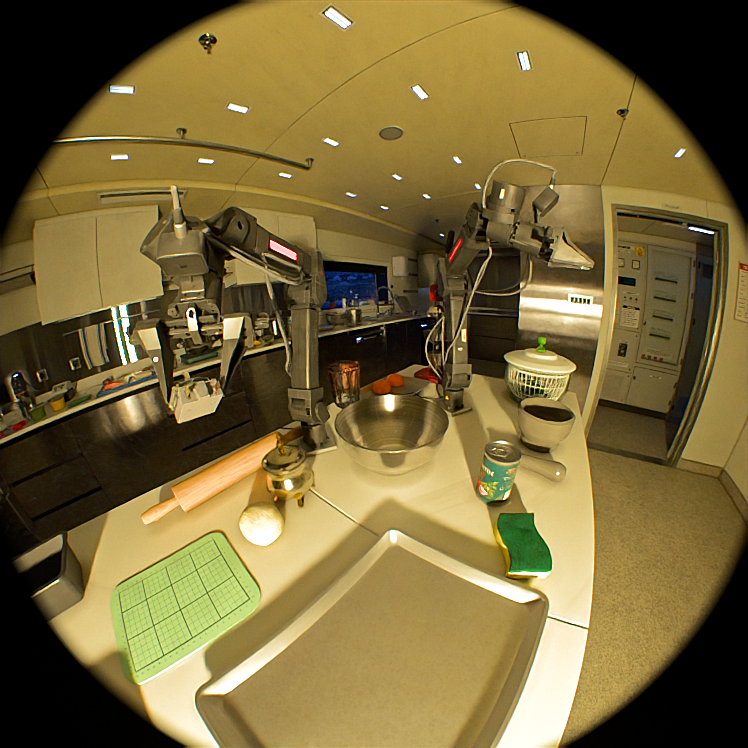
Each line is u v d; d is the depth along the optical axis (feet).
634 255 5.066
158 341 0.595
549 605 0.623
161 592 0.650
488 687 0.395
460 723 0.297
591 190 3.417
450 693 0.404
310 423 1.848
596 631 1.506
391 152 3.629
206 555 0.917
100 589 0.514
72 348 3.036
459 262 1.857
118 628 0.394
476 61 1.220
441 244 12.344
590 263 0.919
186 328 0.701
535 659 0.439
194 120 1.691
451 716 0.326
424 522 1.190
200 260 0.558
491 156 3.422
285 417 6.376
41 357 2.372
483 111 2.146
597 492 3.874
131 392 3.297
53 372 2.680
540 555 0.798
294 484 1.257
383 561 0.978
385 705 0.387
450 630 0.634
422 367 3.944
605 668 0.994
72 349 3.039
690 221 2.007
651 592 1.534
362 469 1.659
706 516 1.939
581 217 3.878
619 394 6.862
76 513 2.206
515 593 0.702
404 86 1.821
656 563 1.888
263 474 1.604
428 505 1.305
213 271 0.779
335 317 8.398
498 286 14.380
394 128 2.815
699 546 1.575
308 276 1.560
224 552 0.957
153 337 0.582
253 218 0.941
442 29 0.846
